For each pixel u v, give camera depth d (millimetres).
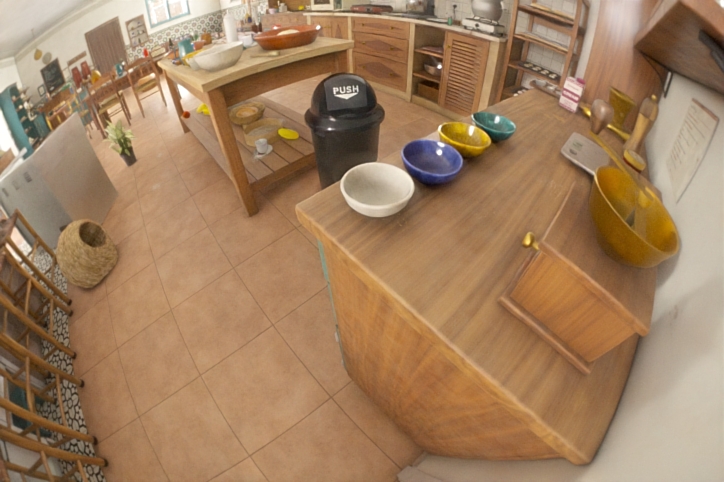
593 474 122
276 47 1206
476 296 264
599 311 168
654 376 136
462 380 277
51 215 1250
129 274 1344
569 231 191
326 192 371
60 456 396
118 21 3788
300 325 1172
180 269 1370
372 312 378
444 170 378
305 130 1873
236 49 1007
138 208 1737
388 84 2704
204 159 2087
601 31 520
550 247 182
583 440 153
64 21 2530
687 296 141
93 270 1203
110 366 971
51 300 961
